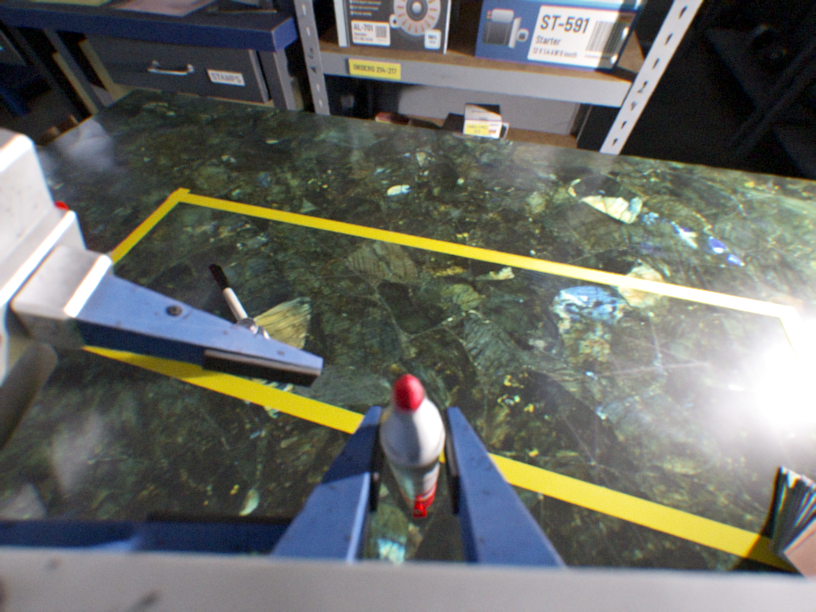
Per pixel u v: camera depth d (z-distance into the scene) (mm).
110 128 734
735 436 354
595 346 417
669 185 601
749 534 305
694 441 352
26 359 95
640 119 2252
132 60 872
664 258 500
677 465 339
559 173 625
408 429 73
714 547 300
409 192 596
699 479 331
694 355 409
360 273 488
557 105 1148
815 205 567
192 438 358
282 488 330
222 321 99
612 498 322
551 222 548
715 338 422
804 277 477
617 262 496
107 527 67
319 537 62
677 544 301
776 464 338
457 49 787
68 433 362
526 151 668
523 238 527
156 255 513
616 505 319
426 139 697
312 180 619
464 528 75
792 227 536
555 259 501
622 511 316
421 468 88
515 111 1197
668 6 3644
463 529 76
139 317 89
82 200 591
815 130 1775
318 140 698
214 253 514
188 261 505
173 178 626
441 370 400
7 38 973
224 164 651
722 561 294
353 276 485
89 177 630
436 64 745
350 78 1191
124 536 67
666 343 418
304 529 64
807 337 422
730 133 2141
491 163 645
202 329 95
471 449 89
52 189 610
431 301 458
